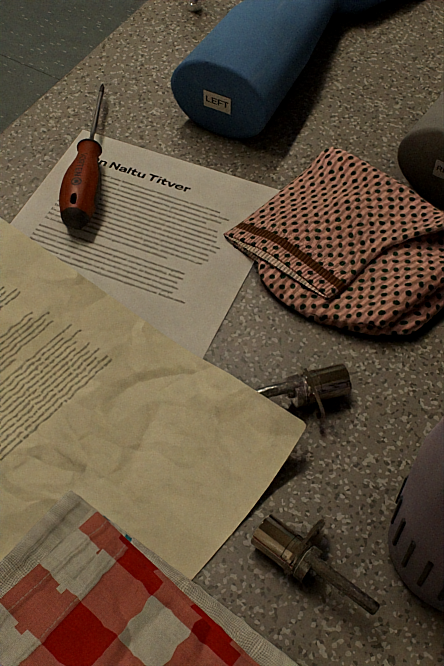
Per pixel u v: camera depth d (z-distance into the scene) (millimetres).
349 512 466
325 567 427
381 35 712
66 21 2224
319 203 579
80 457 484
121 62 691
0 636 421
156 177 614
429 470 372
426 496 375
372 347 529
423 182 593
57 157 627
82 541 449
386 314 519
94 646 417
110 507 466
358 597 419
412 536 405
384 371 519
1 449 486
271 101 604
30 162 624
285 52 617
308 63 691
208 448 484
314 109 658
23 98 2048
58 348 527
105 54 697
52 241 579
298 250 553
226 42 605
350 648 425
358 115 654
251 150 632
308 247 555
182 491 472
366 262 544
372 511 466
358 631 429
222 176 615
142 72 684
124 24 720
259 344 531
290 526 461
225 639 420
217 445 484
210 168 621
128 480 476
